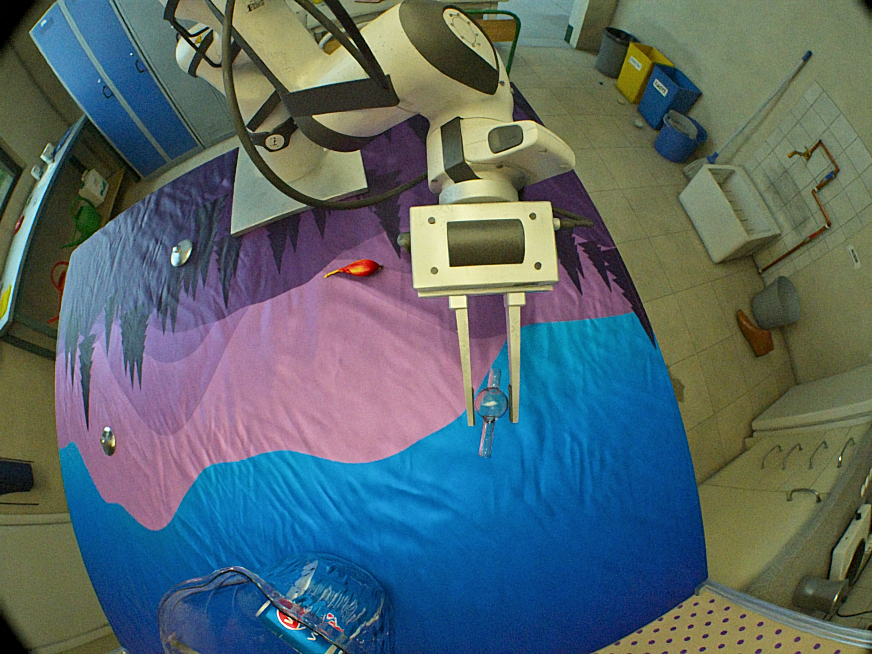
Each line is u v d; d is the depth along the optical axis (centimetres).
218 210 62.0
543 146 21.5
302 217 61.0
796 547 35.0
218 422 49.7
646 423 51.0
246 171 63.0
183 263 58.0
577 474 48.8
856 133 47.5
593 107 187.5
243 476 47.3
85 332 53.3
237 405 50.7
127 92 97.0
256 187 61.4
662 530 45.4
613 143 177.1
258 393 51.4
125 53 73.2
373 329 54.9
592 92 193.6
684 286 149.9
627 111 189.5
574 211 62.2
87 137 121.3
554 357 54.1
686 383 135.7
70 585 51.9
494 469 49.1
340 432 50.2
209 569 41.3
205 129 159.2
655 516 46.2
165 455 47.1
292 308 55.7
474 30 19.6
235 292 56.4
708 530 73.6
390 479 48.4
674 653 27.8
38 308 93.4
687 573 42.2
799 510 48.7
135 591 36.0
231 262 58.2
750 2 61.4
